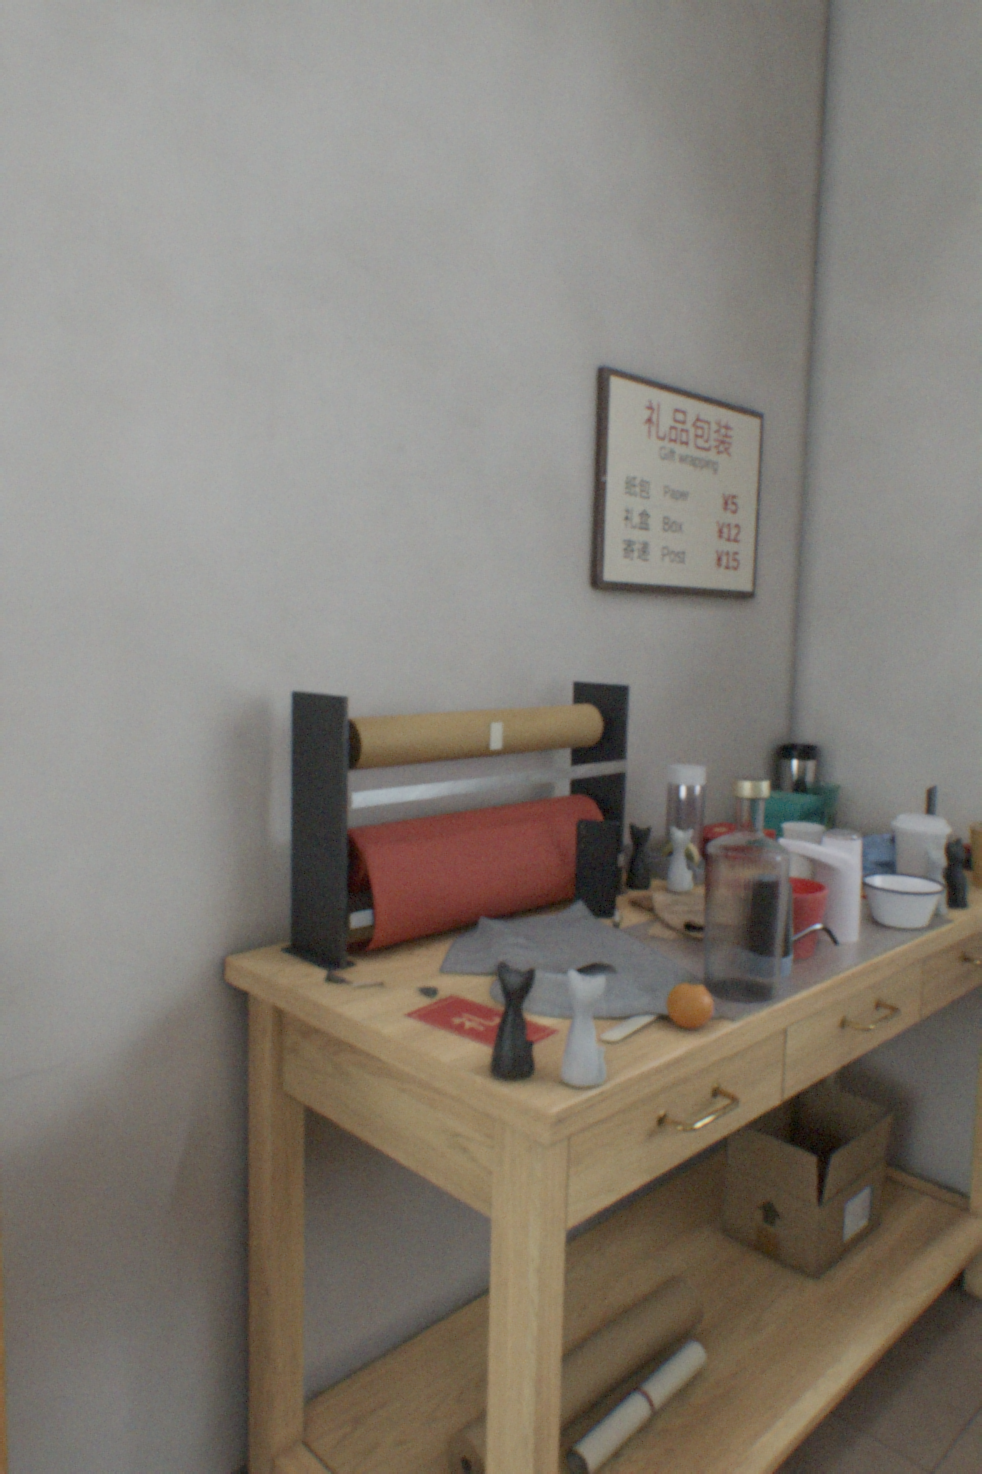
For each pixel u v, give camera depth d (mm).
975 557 2088
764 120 2105
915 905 1553
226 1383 1458
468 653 1659
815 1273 1848
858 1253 1933
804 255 2259
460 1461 1387
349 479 1466
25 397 1149
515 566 1717
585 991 1012
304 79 1358
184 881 1341
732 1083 1282
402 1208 1668
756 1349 1668
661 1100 1175
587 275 1776
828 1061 1463
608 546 1854
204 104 1265
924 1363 1886
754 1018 1214
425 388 1548
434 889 1432
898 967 1490
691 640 2091
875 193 2194
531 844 1582
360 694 1514
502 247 1632
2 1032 1195
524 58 1628
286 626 1415
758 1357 1650
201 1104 1389
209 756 1350
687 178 1946
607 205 1795
